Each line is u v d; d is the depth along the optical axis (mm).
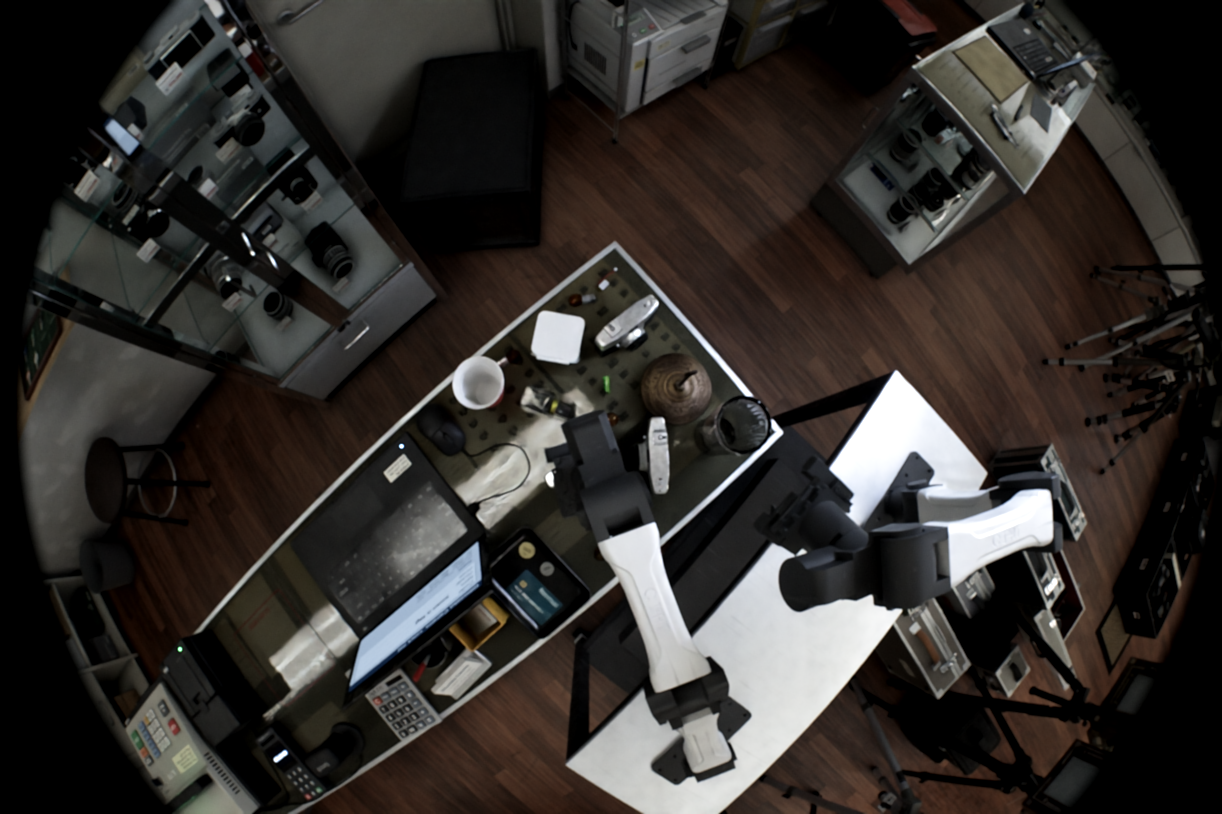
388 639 766
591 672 1767
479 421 941
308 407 1824
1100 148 2130
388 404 1843
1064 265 2093
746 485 1652
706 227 1979
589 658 1564
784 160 2038
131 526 1700
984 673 1685
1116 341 1961
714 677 549
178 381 1562
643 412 957
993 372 1982
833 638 909
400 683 858
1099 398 2015
